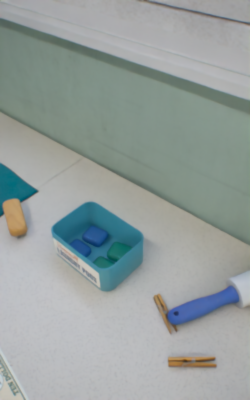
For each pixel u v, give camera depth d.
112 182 0.866
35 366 0.559
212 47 0.614
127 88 0.722
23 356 0.570
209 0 0.601
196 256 0.705
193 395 0.526
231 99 0.585
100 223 0.748
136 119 0.754
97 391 0.532
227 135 0.628
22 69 0.927
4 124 1.058
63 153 0.952
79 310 0.626
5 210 0.754
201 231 0.751
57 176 0.885
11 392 0.532
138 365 0.558
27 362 0.563
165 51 0.617
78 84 0.814
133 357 0.567
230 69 0.558
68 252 0.655
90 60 0.747
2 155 0.949
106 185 0.858
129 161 0.846
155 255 0.708
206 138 0.661
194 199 0.771
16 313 0.623
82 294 0.648
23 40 0.858
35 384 0.540
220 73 0.552
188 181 0.753
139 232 0.660
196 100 0.630
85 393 0.530
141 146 0.790
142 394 0.528
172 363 0.549
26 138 1.004
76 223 0.726
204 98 0.617
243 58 0.580
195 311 0.589
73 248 0.634
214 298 0.602
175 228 0.758
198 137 0.672
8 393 0.531
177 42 0.633
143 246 0.666
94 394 0.529
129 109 0.751
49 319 0.615
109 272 0.609
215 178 0.700
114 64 0.710
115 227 0.713
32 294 0.650
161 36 0.654
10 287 0.661
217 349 0.574
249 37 0.583
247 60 0.575
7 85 1.019
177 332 0.595
